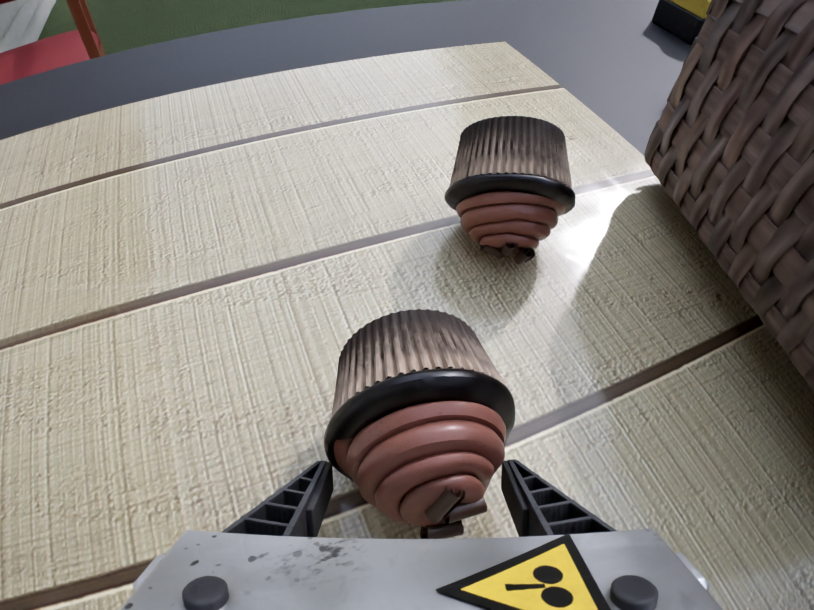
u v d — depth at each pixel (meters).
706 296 0.236
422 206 0.268
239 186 0.273
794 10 0.157
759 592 0.147
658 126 0.260
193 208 0.260
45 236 0.243
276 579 0.060
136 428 0.179
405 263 0.241
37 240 0.241
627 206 0.278
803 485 0.173
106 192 0.268
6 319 0.208
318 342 0.209
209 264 0.235
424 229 0.257
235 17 2.294
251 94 0.342
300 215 0.259
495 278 0.237
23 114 0.329
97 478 0.166
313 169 0.286
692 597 0.052
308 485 0.139
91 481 0.165
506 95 0.355
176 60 0.381
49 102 0.340
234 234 0.249
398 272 0.237
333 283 0.230
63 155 0.292
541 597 0.055
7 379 0.188
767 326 0.192
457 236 0.254
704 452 0.183
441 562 0.064
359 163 0.291
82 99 0.341
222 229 0.251
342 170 0.286
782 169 0.168
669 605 0.051
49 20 2.394
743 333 0.222
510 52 0.408
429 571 0.062
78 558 0.147
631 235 0.262
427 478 0.124
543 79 0.377
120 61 0.383
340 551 0.067
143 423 0.181
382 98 0.343
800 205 0.161
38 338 0.202
